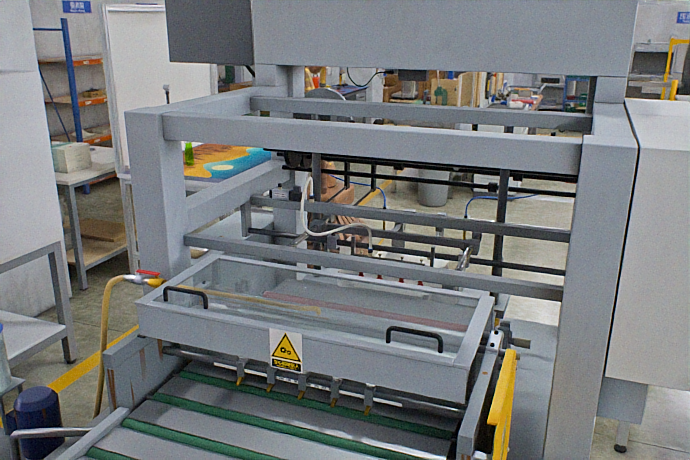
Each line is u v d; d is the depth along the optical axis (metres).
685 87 6.549
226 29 2.372
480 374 1.232
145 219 1.670
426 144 1.355
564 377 1.382
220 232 2.345
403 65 2.004
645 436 2.826
